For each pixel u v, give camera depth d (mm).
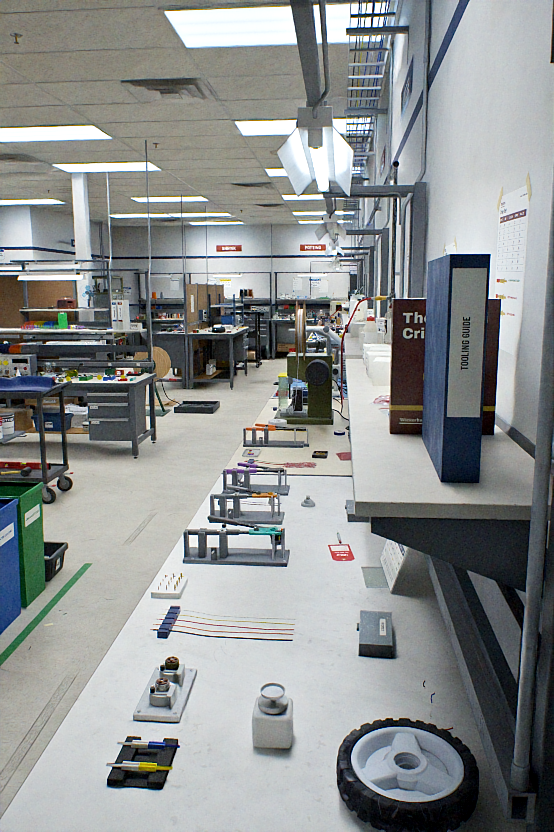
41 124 6048
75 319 8550
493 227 1354
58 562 3923
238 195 10820
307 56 969
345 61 4404
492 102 1372
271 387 11284
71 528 4690
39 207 12243
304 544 1940
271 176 8881
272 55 4285
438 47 2157
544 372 727
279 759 1053
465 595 1297
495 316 1155
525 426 1106
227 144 6957
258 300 16109
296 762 1046
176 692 1210
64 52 4190
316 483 2544
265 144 6966
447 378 881
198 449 6975
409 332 1171
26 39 3974
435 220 2193
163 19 3684
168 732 1118
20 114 5694
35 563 3611
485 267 852
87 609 3504
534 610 774
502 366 1268
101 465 6359
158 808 953
